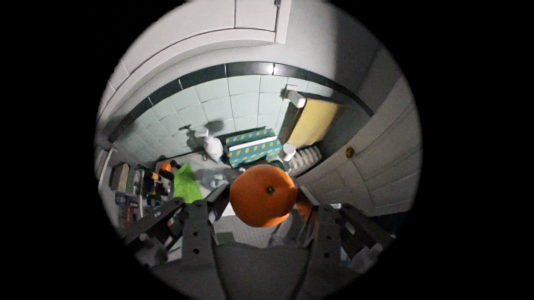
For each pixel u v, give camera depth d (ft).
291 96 0.982
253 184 0.242
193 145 1.387
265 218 0.195
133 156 0.741
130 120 0.349
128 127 0.373
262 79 0.832
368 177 0.934
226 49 0.453
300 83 0.944
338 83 0.939
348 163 1.424
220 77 0.678
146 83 0.272
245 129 1.485
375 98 0.624
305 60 0.650
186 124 0.994
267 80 0.855
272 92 1.017
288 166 1.081
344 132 1.892
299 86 0.986
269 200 0.217
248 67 0.668
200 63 0.482
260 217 0.195
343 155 1.515
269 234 2.670
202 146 1.495
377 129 0.602
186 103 0.761
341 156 1.575
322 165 2.239
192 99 0.759
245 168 1.365
